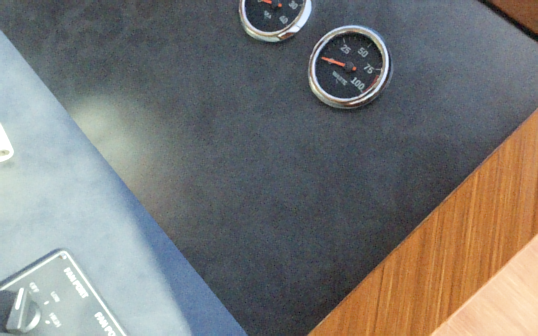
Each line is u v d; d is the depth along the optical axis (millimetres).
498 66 309
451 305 284
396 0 337
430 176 317
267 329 345
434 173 316
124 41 418
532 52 303
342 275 330
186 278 366
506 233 279
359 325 300
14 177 390
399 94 329
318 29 355
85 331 331
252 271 353
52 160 403
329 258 334
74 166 403
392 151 327
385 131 330
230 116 373
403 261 296
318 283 335
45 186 389
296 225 345
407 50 331
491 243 281
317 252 338
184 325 347
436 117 319
